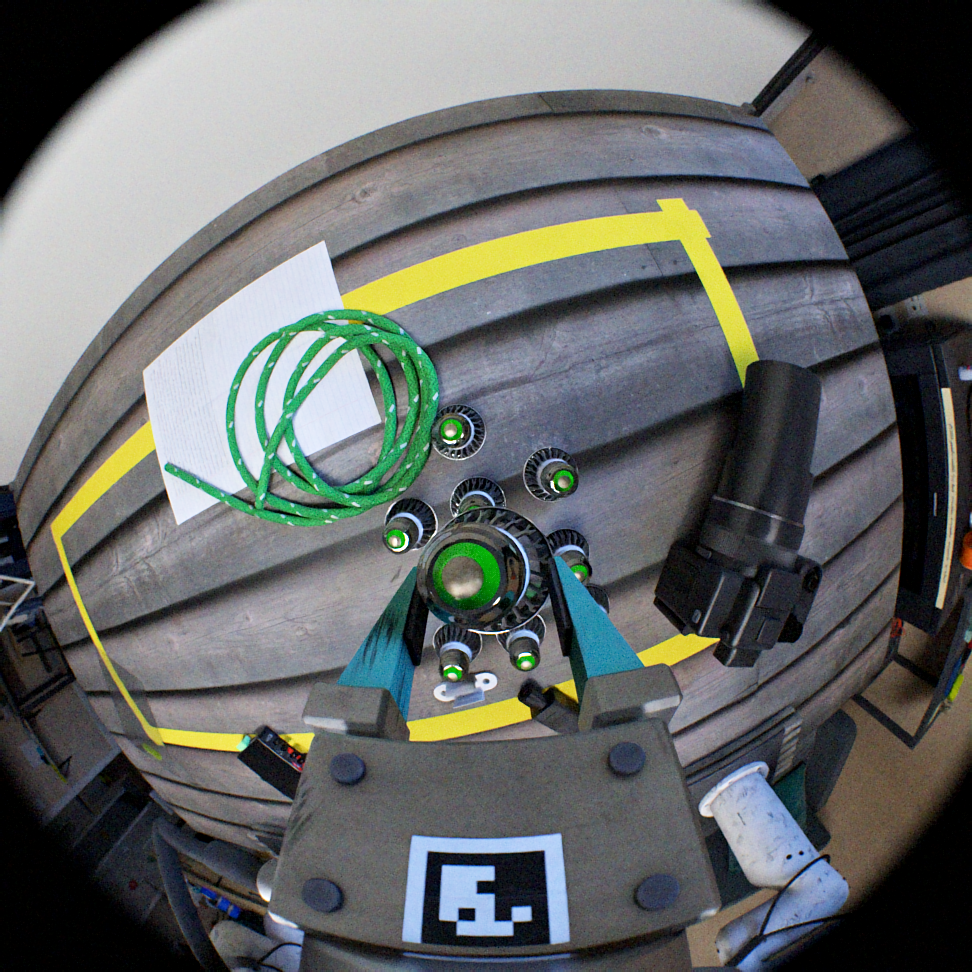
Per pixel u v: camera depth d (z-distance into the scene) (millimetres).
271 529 330
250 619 344
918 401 332
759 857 177
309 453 320
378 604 338
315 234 291
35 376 229
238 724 370
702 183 274
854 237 499
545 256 295
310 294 300
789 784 742
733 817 264
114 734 413
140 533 335
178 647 355
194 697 367
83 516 335
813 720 370
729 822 264
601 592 327
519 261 296
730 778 317
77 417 315
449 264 297
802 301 290
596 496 323
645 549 329
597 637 82
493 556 82
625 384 310
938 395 240
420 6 100
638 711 59
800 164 556
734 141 257
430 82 215
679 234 286
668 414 312
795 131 459
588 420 314
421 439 300
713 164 268
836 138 325
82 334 269
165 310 298
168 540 335
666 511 324
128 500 329
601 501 323
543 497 307
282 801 394
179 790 422
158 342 304
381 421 316
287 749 348
